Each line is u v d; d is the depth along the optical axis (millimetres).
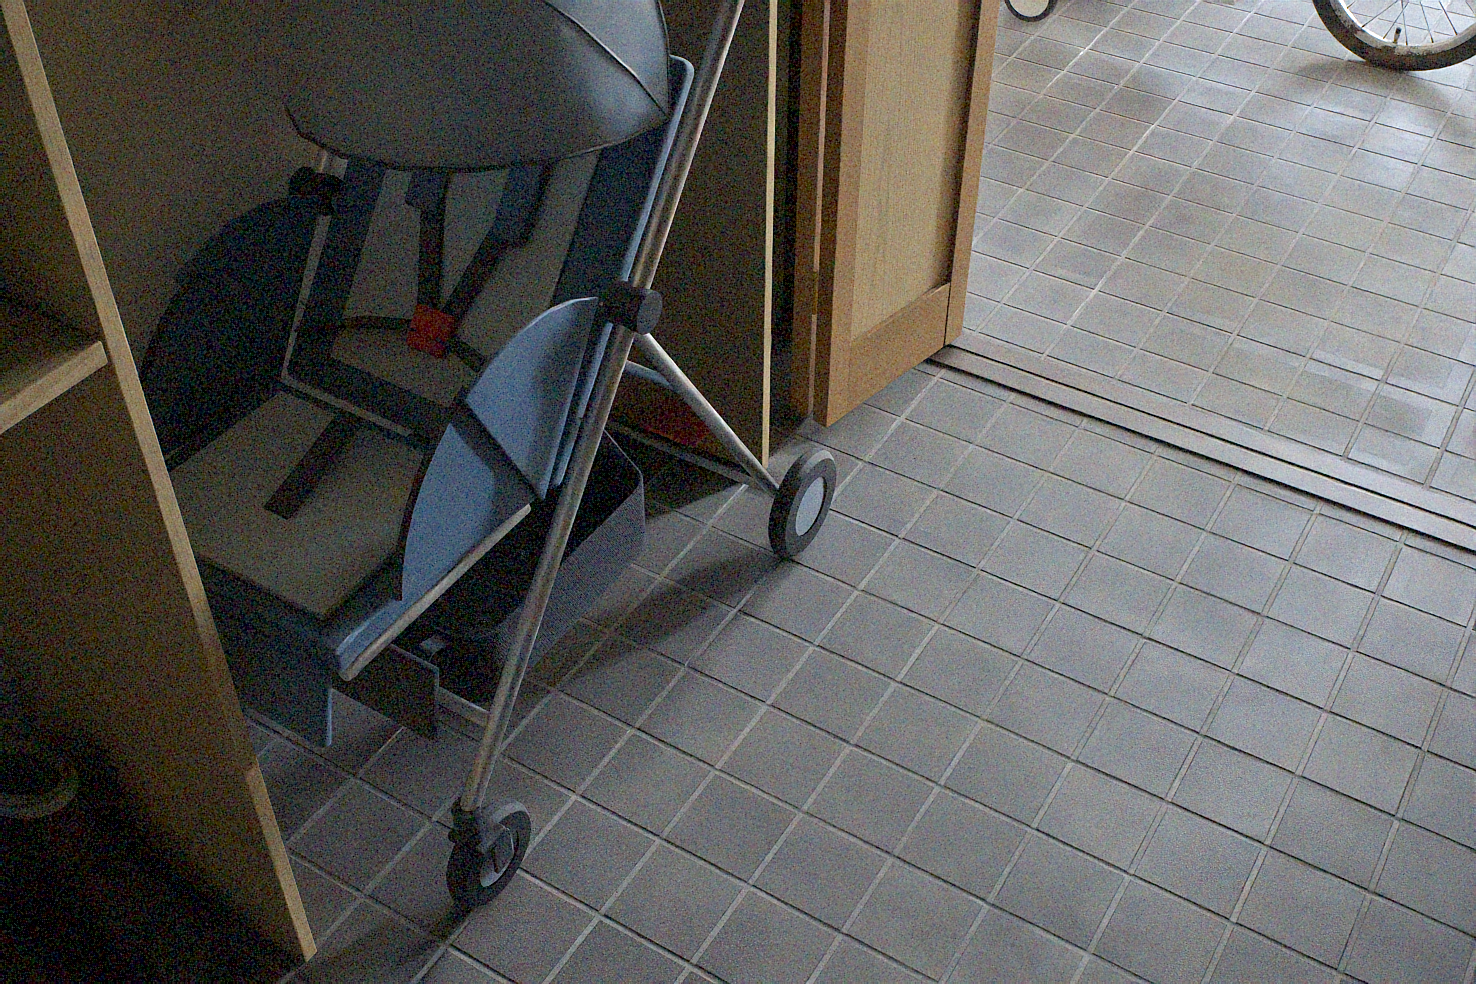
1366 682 1940
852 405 2317
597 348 1554
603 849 1757
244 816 1501
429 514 1417
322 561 1454
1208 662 1966
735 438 1904
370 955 1656
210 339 1582
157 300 1631
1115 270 2619
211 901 1697
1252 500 2191
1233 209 2763
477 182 1599
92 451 1231
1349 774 1833
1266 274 2610
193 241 1645
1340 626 2011
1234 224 2726
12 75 990
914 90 2070
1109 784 1823
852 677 1947
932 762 1848
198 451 1587
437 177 1601
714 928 1682
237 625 1442
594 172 1547
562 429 1548
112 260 1562
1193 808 1797
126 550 1302
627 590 2061
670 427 2161
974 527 2150
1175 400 2361
